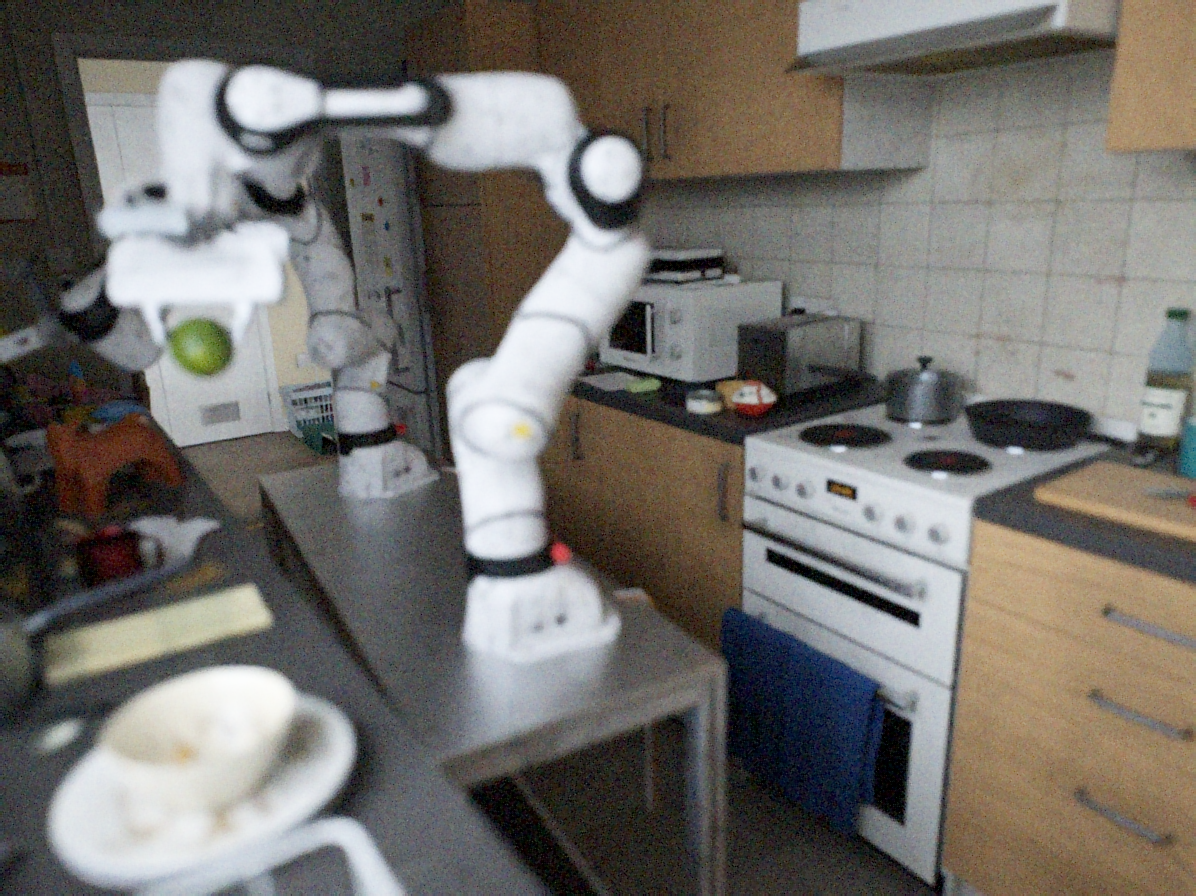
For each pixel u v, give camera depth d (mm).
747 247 2613
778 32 1954
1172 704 1247
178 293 1010
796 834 1979
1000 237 1949
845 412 2085
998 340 2000
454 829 726
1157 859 1309
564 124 1082
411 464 1929
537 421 1061
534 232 2914
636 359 2512
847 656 1762
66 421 2149
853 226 2277
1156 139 1370
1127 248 1734
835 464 1692
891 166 1988
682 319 2304
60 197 3285
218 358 1009
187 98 988
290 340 5626
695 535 2112
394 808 754
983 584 1469
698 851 1236
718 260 2473
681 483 2119
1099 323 1807
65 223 3311
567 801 2115
